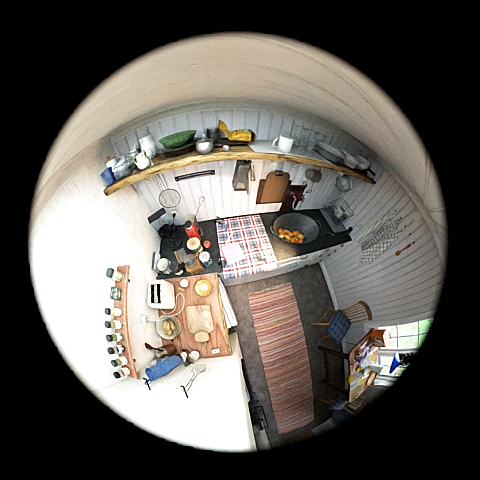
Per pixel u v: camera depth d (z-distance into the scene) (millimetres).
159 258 985
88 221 290
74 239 202
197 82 95
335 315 1123
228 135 479
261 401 771
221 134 578
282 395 807
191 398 192
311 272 1931
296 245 1166
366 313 891
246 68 52
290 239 1325
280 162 829
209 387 287
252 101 369
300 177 984
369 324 775
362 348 597
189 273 992
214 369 469
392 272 601
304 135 607
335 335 958
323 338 1310
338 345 1181
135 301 570
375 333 601
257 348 1322
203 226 1247
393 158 145
